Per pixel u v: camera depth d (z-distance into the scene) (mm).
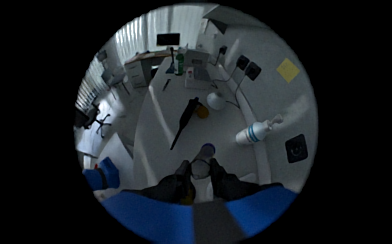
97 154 595
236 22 134
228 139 277
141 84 1355
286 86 117
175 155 220
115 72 1002
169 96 315
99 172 123
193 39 1127
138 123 237
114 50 563
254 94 279
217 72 522
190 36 1039
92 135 663
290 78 88
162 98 303
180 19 561
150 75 1536
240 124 322
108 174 173
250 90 298
